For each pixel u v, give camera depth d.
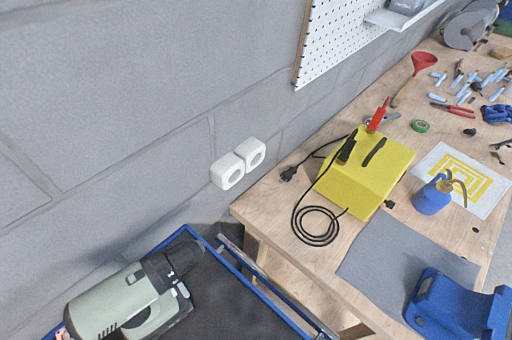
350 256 0.700
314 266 0.679
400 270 0.683
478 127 1.078
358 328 0.880
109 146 0.355
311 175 0.870
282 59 0.550
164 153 0.446
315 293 1.220
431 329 0.589
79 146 0.322
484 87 1.278
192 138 0.479
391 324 0.603
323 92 0.838
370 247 0.719
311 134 0.995
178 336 0.501
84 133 0.317
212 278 0.572
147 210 0.501
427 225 0.773
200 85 0.417
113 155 0.368
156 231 0.568
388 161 0.728
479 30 1.368
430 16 1.370
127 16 0.278
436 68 1.374
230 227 0.914
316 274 0.667
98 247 0.456
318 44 0.578
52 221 0.355
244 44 0.438
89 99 0.298
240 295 0.553
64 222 0.371
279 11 0.455
